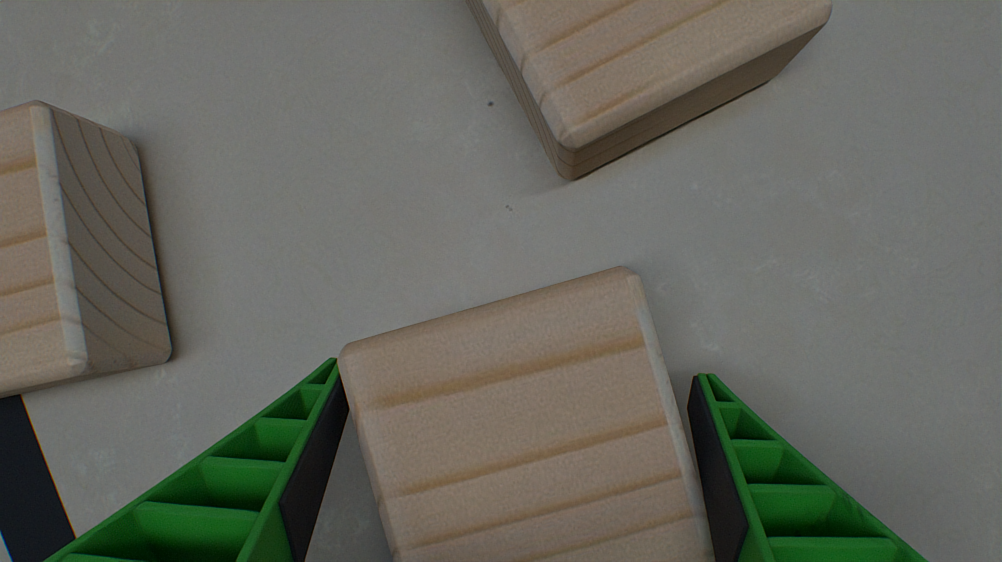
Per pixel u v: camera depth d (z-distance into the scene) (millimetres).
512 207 200
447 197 201
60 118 168
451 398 151
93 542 113
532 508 150
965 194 190
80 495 208
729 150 196
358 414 153
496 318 151
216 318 206
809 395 192
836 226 193
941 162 191
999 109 190
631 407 149
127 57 210
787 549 115
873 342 191
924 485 189
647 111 153
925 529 189
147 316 191
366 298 202
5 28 214
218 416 205
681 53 150
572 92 151
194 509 120
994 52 191
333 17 205
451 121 202
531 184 200
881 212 192
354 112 204
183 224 207
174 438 206
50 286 159
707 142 196
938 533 189
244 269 205
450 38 203
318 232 204
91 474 208
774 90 195
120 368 178
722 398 160
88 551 113
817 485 129
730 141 196
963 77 191
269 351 204
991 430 188
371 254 203
